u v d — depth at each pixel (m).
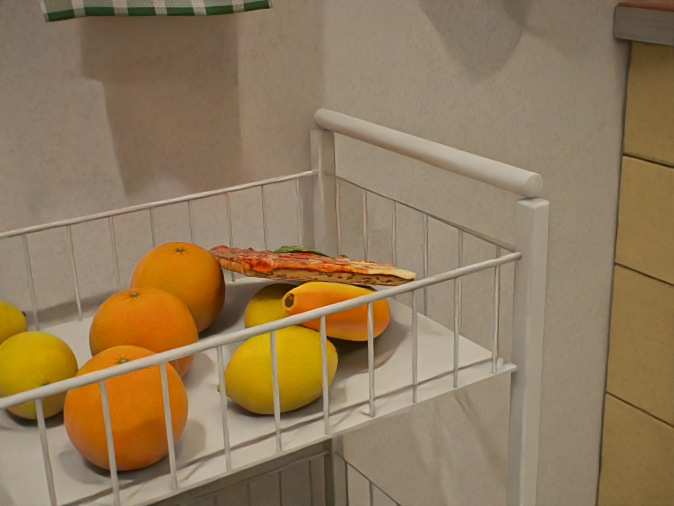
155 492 0.591
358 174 0.987
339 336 0.697
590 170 1.169
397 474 1.136
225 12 0.791
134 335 0.675
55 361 0.656
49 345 0.662
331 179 0.923
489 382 1.177
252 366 0.652
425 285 0.657
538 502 1.292
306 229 0.971
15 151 0.795
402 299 1.065
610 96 1.153
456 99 1.028
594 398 1.295
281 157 0.933
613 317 1.253
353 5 0.929
